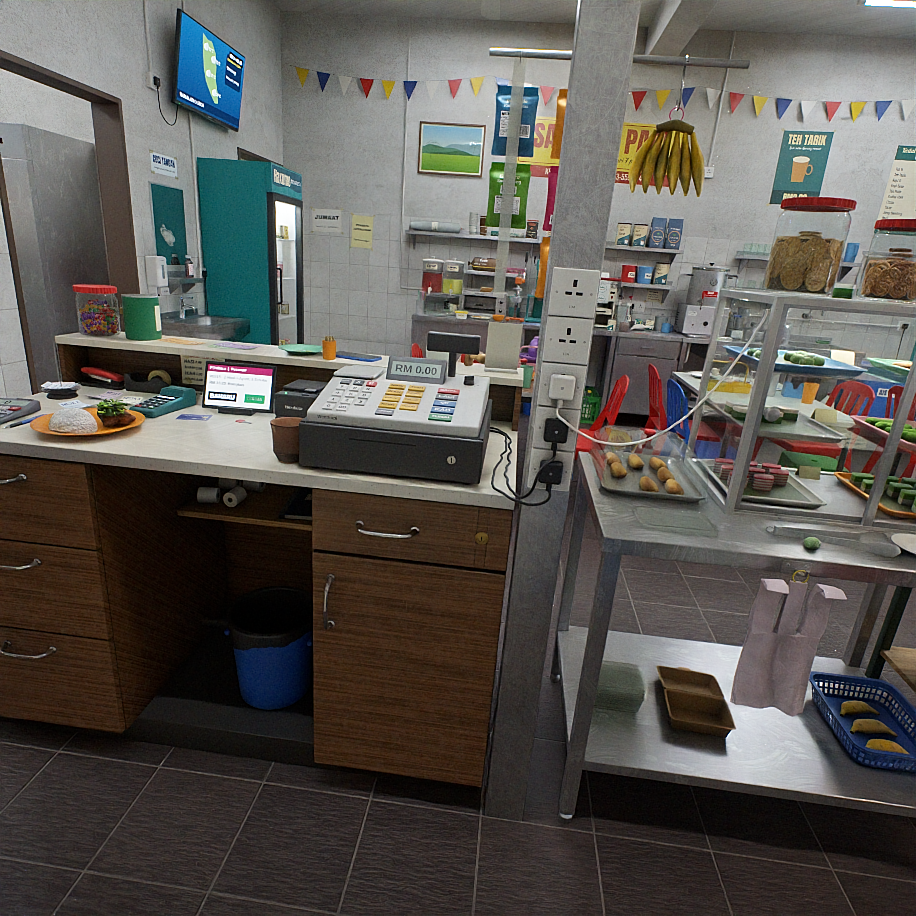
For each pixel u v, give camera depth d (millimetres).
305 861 1420
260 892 1345
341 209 5820
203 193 4316
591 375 6063
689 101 5218
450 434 1290
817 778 1494
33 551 1463
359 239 5890
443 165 5590
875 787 1480
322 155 5684
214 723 1689
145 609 1672
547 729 1882
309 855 1435
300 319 5105
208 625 2018
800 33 4976
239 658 1704
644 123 5309
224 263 4460
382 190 5724
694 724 1598
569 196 1080
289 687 1741
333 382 1442
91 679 1574
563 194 1080
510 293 5896
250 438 1522
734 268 5602
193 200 4281
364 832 1503
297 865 1410
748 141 5265
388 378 1488
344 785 1630
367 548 1358
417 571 1363
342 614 1422
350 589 1398
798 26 4844
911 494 1551
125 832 1456
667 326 5529
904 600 1853
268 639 1637
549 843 1511
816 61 5027
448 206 5705
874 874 1496
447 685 1454
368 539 1351
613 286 5770
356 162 5671
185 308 4180
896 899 1438
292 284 5024
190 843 1442
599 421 3681
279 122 5570
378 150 5616
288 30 5384
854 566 1243
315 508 1340
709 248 5571
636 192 5490
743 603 2704
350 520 1340
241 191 4283
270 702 1736
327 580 1377
